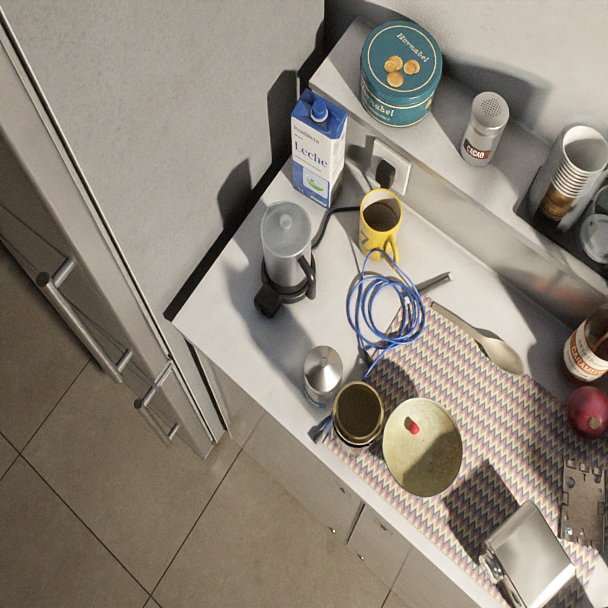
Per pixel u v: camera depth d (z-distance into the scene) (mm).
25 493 1871
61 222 769
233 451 1916
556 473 1016
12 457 1910
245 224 1187
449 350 1093
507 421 1047
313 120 1037
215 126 991
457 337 1102
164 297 1113
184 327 1111
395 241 1173
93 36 672
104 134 763
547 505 998
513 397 1062
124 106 771
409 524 989
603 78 928
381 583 1779
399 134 1090
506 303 1127
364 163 1200
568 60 948
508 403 1058
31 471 1895
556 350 1094
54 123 692
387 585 1681
